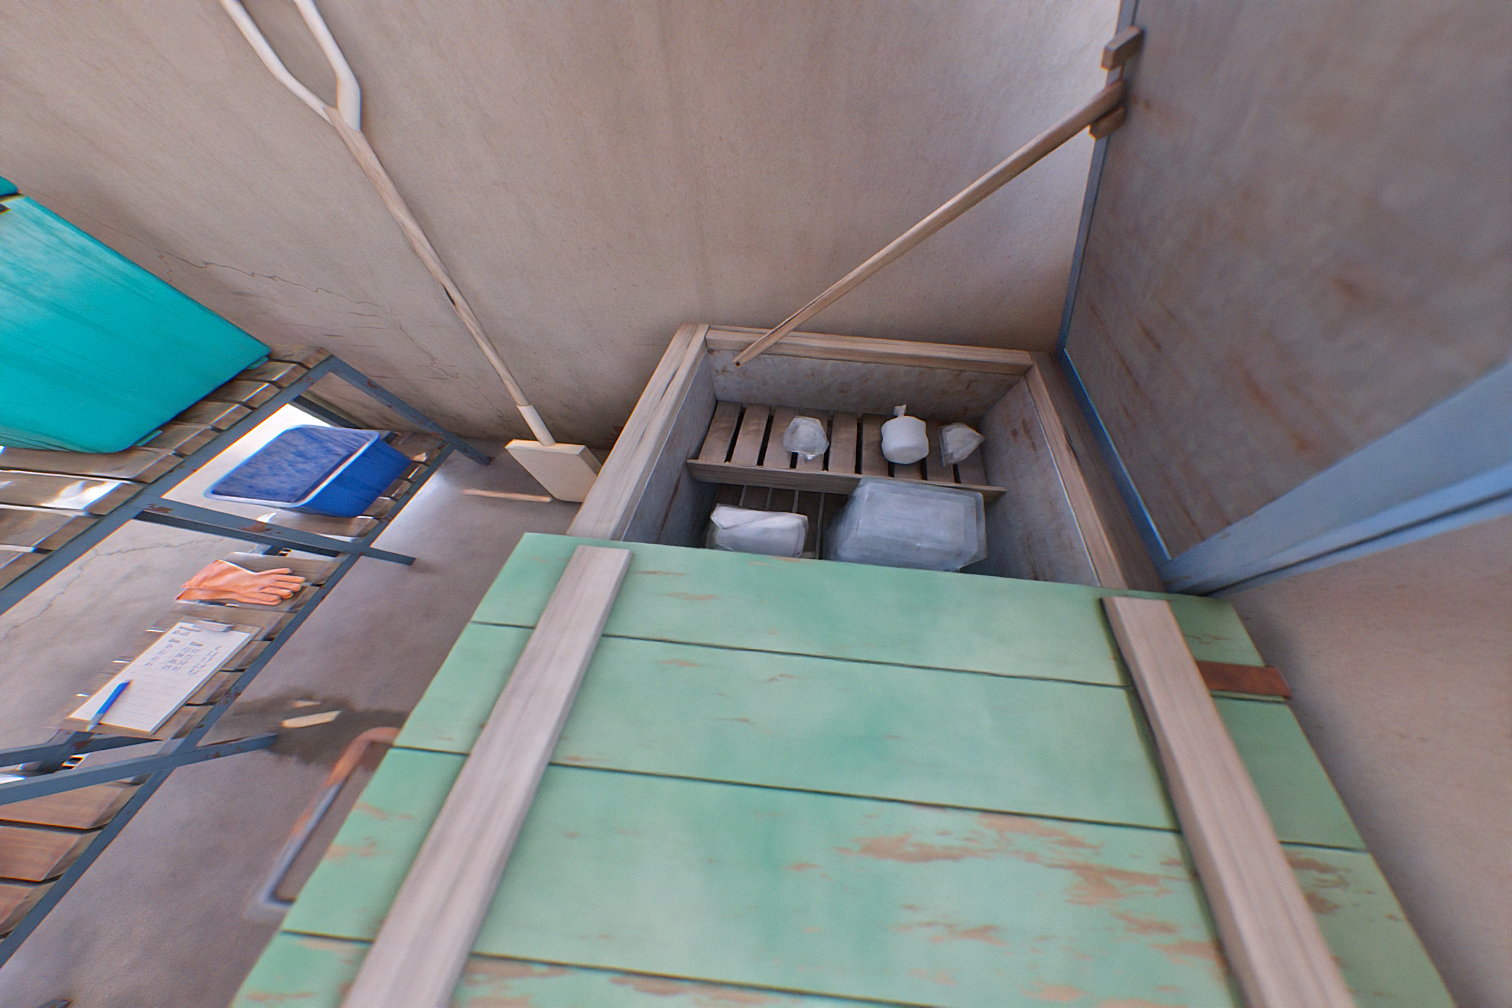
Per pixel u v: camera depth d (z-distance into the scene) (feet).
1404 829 0.917
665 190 1.793
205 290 2.687
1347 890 0.796
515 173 1.786
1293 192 0.642
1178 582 1.236
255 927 2.264
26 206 1.677
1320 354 0.645
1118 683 1.015
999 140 1.507
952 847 0.812
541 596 1.094
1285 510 0.766
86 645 3.109
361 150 1.620
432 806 0.819
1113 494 1.578
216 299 2.761
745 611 1.090
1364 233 0.550
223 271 2.509
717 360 2.299
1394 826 0.931
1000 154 1.548
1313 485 0.694
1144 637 1.032
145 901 2.308
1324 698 1.081
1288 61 0.613
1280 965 0.692
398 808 0.816
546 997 0.676
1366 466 0.597
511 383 2.661
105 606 3.291
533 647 0.960
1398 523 0.619
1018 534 1.982
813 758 0.894
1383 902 0.787
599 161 1.707
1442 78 0.444
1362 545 0.710
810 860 0.792
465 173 1.807
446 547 3.730
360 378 2.939
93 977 2.135
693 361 2.009
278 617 2.701
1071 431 1.789
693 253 2.078
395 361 3.264
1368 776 0.982
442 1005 0.647
